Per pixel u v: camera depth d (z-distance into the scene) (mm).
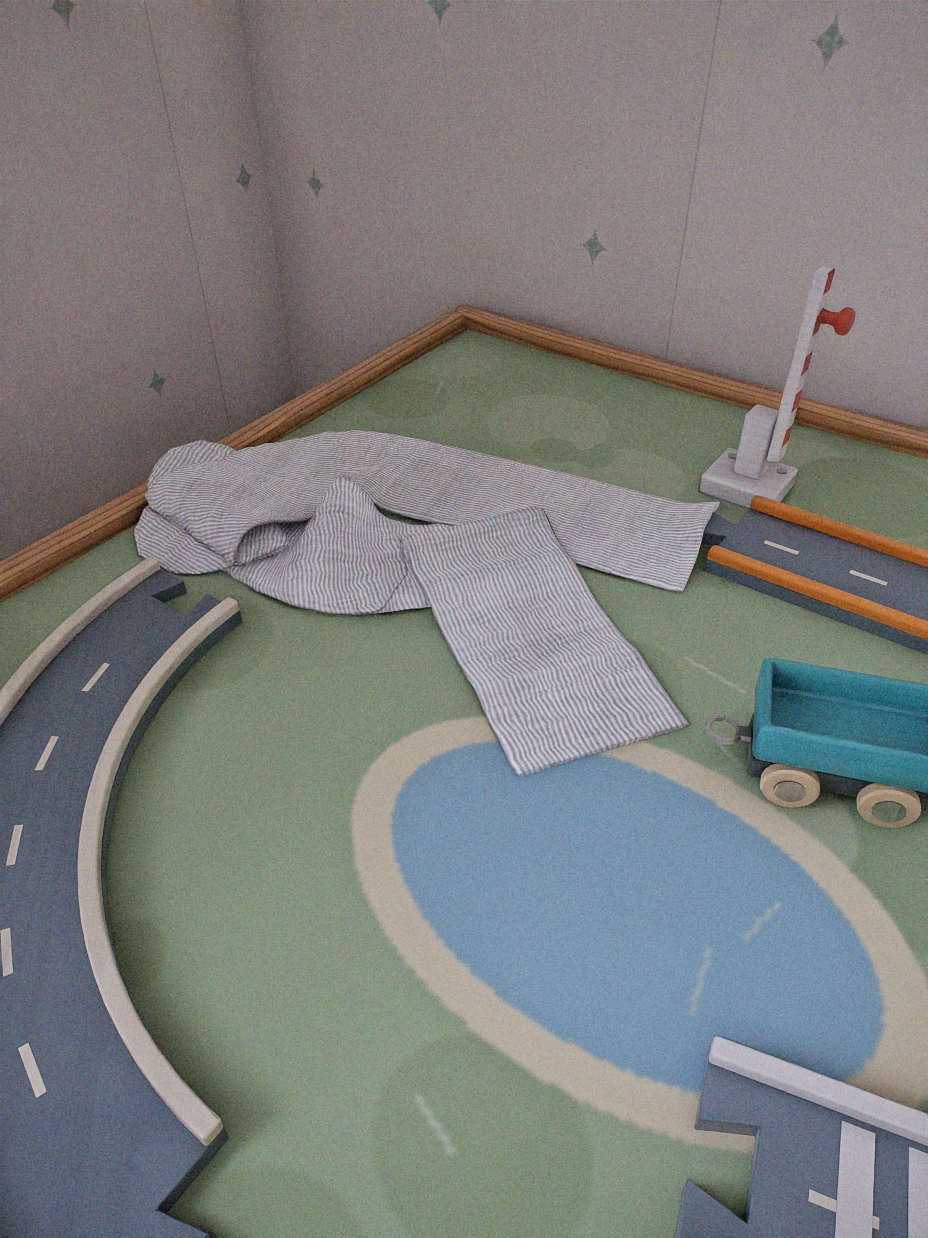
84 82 639
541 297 697
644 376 646
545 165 638
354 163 732
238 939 322
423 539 476
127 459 788
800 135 537
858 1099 269
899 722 362
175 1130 269
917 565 470
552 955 317
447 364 667
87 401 734
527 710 400
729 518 517
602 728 392
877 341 573
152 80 679
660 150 587
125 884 340
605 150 608
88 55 635
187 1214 260
